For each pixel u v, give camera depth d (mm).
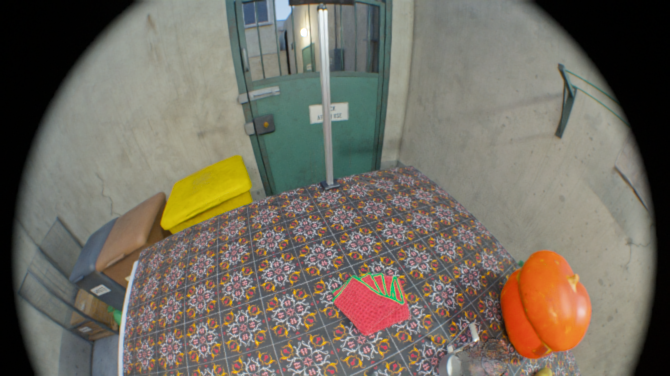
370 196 640
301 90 940
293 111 1042
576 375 166
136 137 620
